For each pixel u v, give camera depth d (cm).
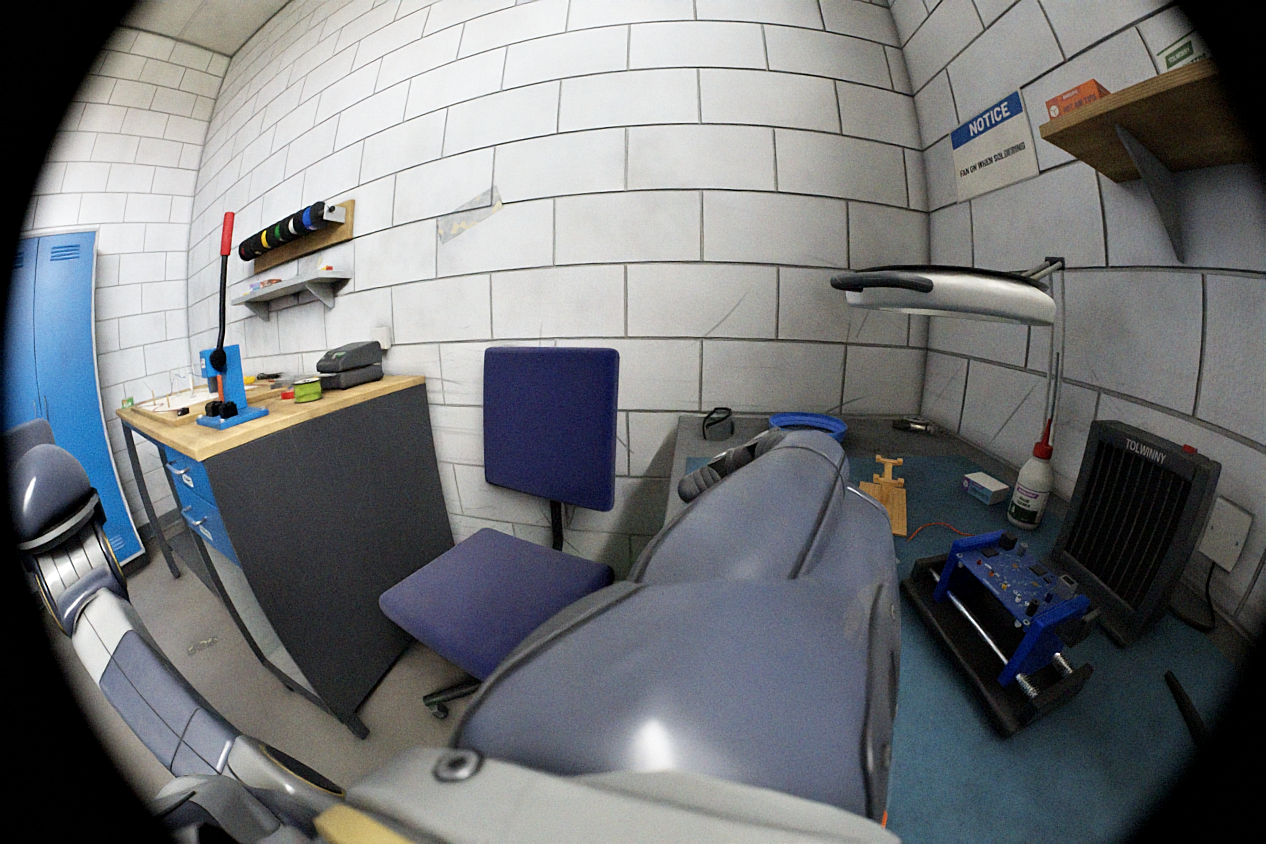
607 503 88.2
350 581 70.1
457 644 58.4
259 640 57.6
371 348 93.6
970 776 10.2
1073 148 22.3
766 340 97.5
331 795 7.6
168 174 74.2
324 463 67.0
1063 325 36.9
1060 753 7.5
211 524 39.8
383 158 93.9
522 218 95.6
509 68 84.7
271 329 113.3
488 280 100.3
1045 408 43.3
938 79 60.5
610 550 115.3
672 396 102.5
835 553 5.4
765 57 78.8
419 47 83.0
